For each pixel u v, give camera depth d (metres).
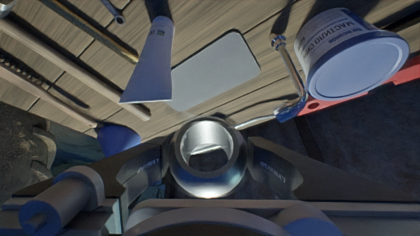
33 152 1.137
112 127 0.556
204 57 0.352
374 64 0.242
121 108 0.490
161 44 0.243
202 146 0.560
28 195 0.065
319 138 0.823
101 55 0.350
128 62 0.364
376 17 0.295
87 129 0.579
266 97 0.457
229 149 0.145
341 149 0.750
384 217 0.056
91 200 0.060
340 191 0.066
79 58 0.355
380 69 0.249
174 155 0.122
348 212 0.057
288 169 0.093
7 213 0.059
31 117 1.195
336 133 0.795
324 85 0.274
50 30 0.308
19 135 1.105
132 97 0.205
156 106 0.483
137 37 0.320
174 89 0.425
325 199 0.061
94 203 0.060
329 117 0.847
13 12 0.283
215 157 1.111
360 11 0.287
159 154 0.120
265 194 0.847
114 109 0.492
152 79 0.211
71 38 0.320
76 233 0.053
